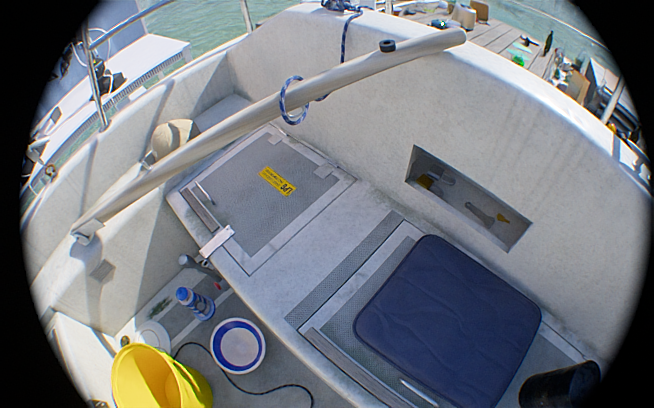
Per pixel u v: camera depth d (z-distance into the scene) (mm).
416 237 687
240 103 971
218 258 676
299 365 843
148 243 836
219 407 744
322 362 535
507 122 394
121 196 546
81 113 875
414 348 506
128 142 771
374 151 690
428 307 548
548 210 420
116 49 1322
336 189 777
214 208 761
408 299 564
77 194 673
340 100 656
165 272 971
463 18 1780
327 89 438
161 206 813
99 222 595
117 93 902
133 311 905
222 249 690
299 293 623
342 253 674
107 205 560
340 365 523
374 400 482
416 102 510
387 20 488
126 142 764
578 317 459
